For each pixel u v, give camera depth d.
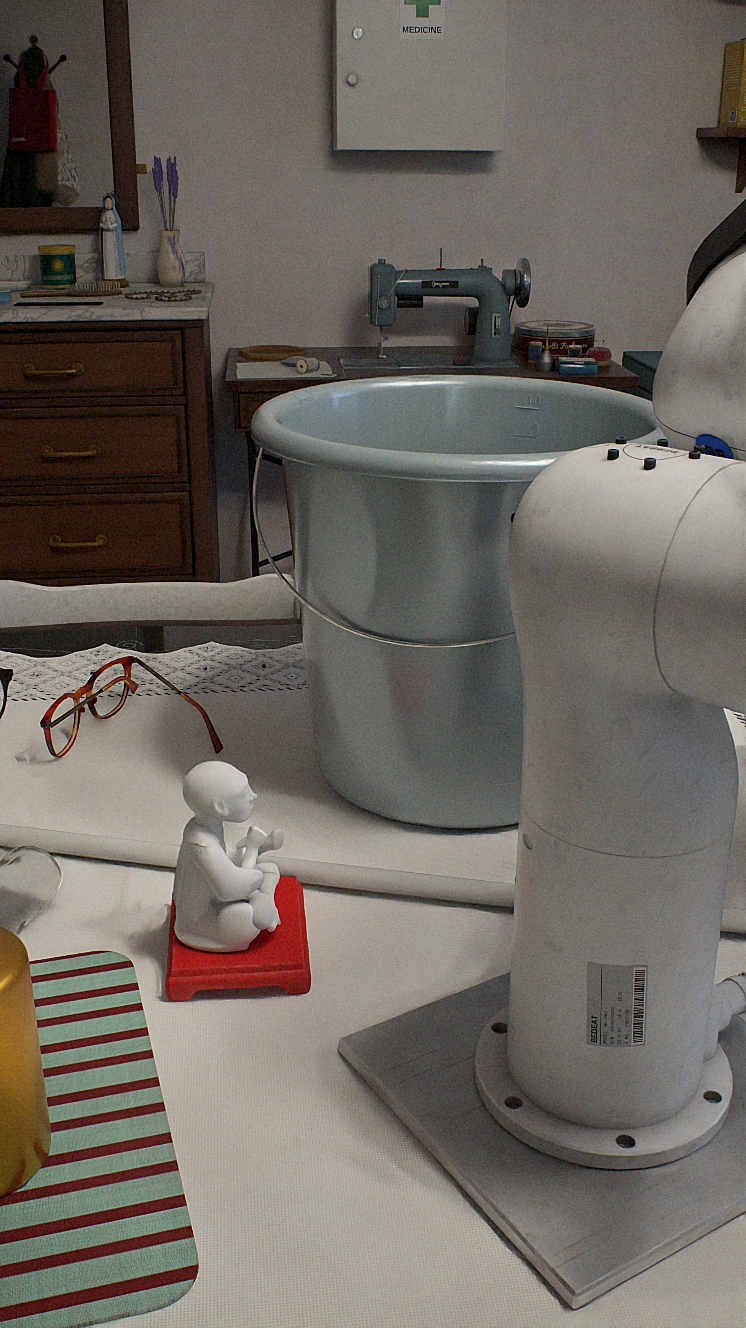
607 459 0.509
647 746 0.519
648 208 3.113
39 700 1.073
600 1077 0.572
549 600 0.508
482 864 0.834
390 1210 0.562
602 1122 0.581
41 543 2.766
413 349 3.127
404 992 0.708
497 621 0.795
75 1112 0.613
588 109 3.014
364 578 0.803
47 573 2.793
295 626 1.241
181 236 3.037
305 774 0.951
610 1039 0.563
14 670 1.131
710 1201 0.554
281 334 3.146
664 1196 0.557
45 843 0.835
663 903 0.537
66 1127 0.604
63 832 0.838
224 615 1.403
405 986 0.713
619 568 0.483
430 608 0.793
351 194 3.038
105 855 0.828
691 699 0.542
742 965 0.732
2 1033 0.536
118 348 2.627
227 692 1.090
